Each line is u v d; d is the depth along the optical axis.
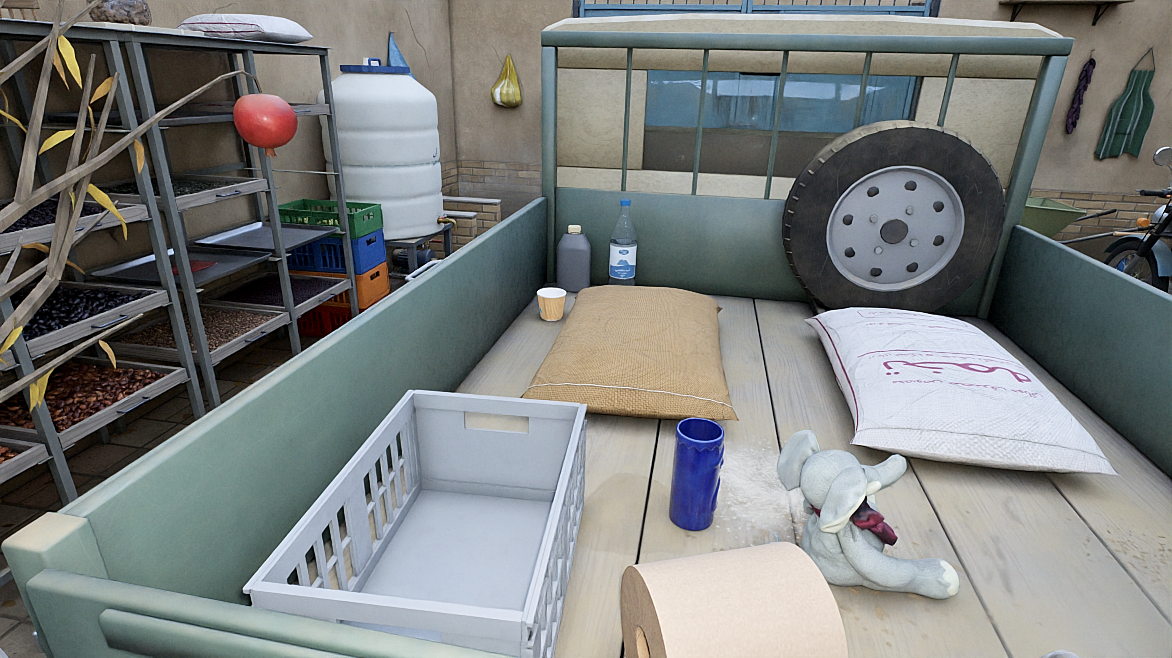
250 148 3.158
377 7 4.291
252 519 0.787
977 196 1.720
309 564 0.929
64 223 0.717
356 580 0.863
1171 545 1.016
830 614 0.664
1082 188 5.003
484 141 5.789
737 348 1.726
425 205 3.752
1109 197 4.990
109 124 2.130
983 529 1.042
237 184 2.452
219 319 2.771
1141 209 4.978
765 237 2.046
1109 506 1.108
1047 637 0.839
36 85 2.179
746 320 1.932
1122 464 1.234
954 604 0.888
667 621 0.636
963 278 1.808
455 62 5.576
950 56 1.839
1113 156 4.882
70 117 2.139
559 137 2.143
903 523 1.051
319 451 0.920
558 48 2.038
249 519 0.782
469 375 1.529
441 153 5.547
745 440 1.283
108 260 2.507
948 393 1.210
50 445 1.807
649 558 0.959
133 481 0.611
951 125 1.904
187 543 0.685
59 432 1.893
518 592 0.879
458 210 5.356
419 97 3.546
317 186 3.815
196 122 2.254
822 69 1.915
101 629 0.486
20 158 2.105
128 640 0.464
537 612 0.627
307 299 3.043
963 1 4.700
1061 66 1.710
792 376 1.569
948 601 0.893
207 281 2.372
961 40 1.731
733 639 0.636
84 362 2.330
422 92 3.599
